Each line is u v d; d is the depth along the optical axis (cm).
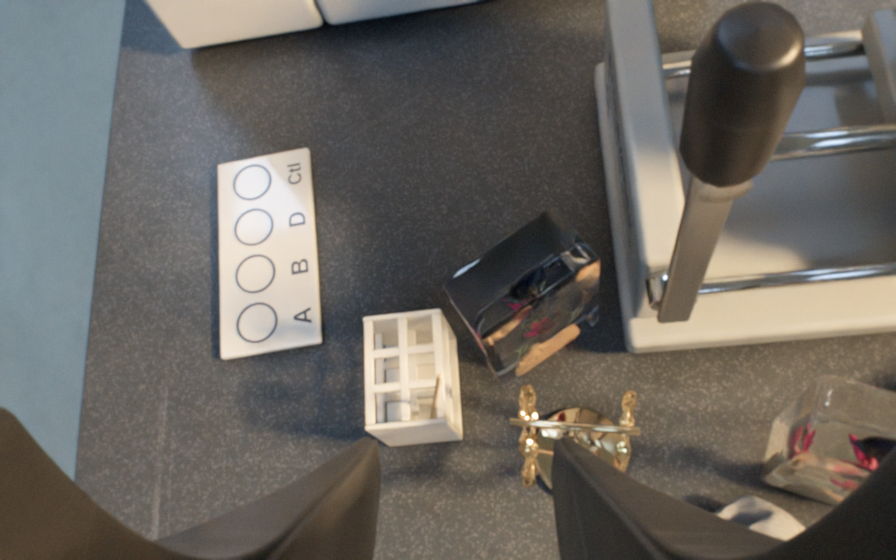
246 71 61.7
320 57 61.0
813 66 50.5
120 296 56.8
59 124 179.5
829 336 46.2
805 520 44.5
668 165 40.1
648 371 48.8
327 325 53.4
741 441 46.5
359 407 51.1
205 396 53.1
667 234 38.9
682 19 56.8
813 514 44.5
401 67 59.4
